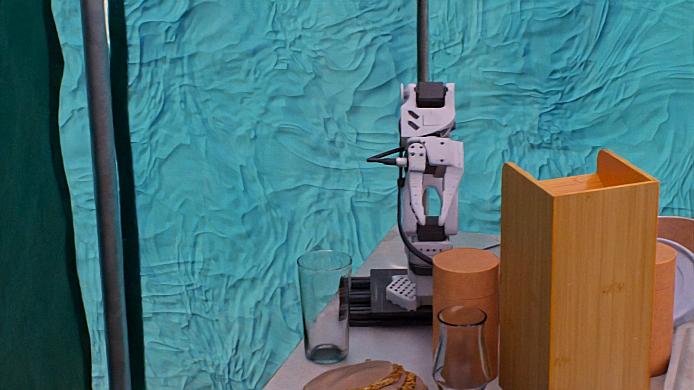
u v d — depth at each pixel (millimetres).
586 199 1840
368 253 2933
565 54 2705
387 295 2225
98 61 2885
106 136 2933
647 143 2714
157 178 2995
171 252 3040
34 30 2805
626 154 2726
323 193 2919
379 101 2834
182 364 3119
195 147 2958
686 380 2043
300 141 2900
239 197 2969
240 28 2859
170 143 2969
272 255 2987
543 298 1885
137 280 3082
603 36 2673
